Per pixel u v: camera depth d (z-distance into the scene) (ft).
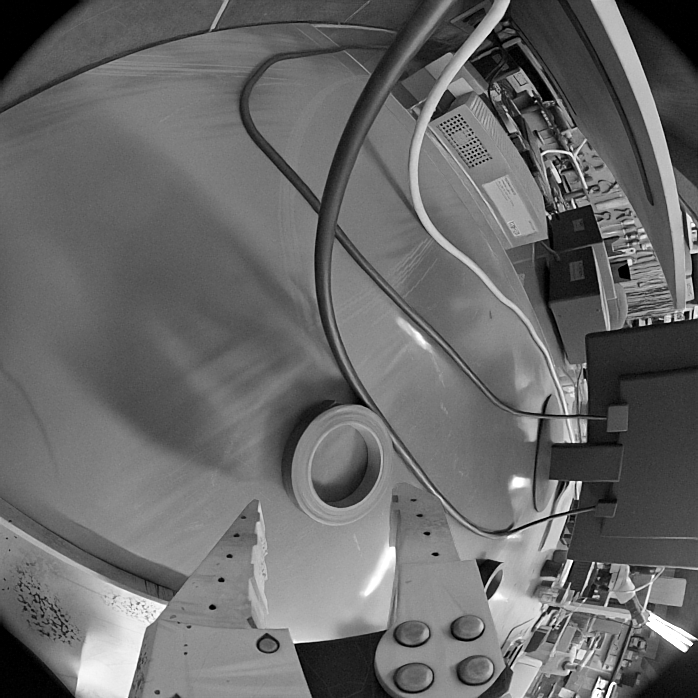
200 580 0.171
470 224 0.843
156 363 0.315
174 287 0.335
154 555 0.266
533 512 1.076
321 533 0.431
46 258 0.213
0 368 0.166
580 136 2.980
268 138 0.431
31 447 0.185
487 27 0.195
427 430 0.610
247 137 0.405
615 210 3.545
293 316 0.443
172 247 0.333
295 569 0.392
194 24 0.276
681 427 0.608
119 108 0.249
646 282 3.985
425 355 0.625
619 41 0.244
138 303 0.303
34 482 0.178
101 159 0.249
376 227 0.573
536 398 1.077
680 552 0.486
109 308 0.278
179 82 0.311
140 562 0.249
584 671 7.351
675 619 5.073
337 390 0.480
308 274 0.466
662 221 0.619
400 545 0.234
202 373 0.352
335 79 0.554
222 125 0.374
